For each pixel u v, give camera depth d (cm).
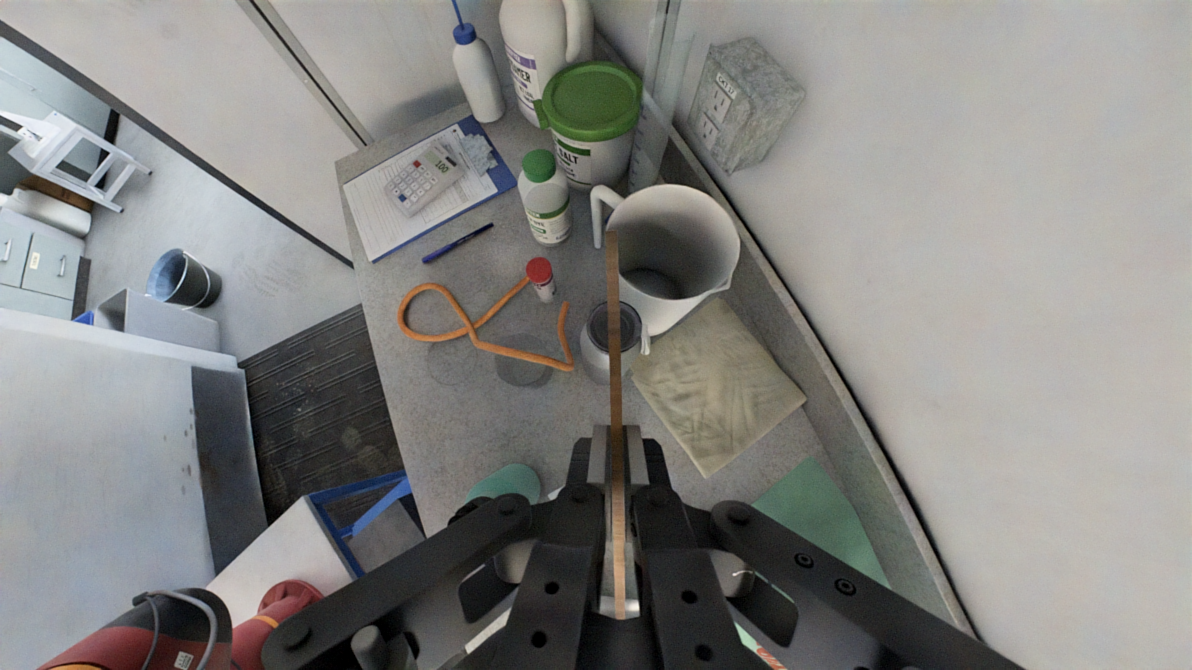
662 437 47.2
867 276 31.2
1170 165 12.2
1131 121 12.6
